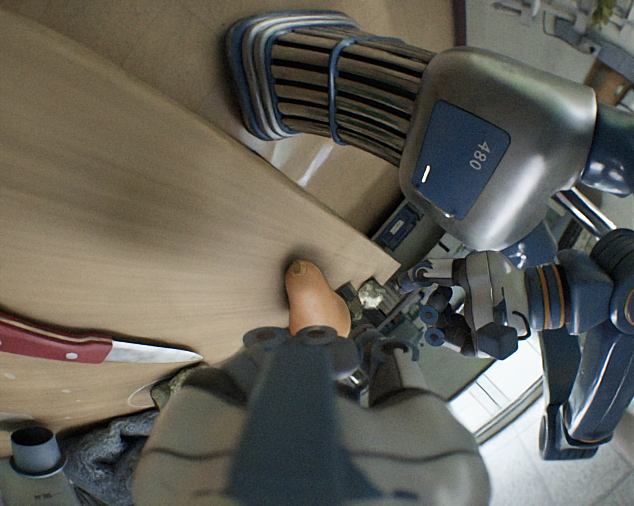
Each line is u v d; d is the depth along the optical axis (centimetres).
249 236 11.7
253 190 9.7
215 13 39.8
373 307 40.9
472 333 16.5
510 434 130.0
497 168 23.7
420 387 6.9
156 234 7.5
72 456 6.8
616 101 39.1
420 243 238.9
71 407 7.9
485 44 90.8
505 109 18.5
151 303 9.5
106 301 7.2
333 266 23.3
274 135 71.0
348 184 156.0
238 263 12.5
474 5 68.8
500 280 14.4
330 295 17.7
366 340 11.9
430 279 19.7
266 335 9.4
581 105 12.1
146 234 7.2
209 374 6.2
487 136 22.3
